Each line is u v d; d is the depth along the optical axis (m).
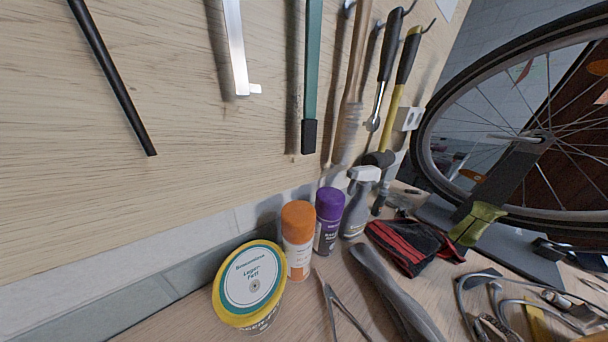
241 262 0.222
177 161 0.152
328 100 0.242
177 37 0.118
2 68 0.084
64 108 0.101
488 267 0.313
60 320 0.163
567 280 0.293
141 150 0.133
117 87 0.091
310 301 0.247
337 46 0.210
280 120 0.204
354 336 0.210
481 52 1.177
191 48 0.126
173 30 0.116
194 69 0.132
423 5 0.288
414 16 0.285
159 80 0.122
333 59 0.215
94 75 0.103
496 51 0.320
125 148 0.126
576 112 0.919
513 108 1.109
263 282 0.198
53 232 0.122
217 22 0.128
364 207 0.322
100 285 0.172
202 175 0.173
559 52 0.926
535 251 0.331
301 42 0.178
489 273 0.297
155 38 0.112
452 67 1.330
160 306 0.232
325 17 0.183
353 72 0.204
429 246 0.318
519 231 0.395
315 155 0.279
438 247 0.316
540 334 0.216
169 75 0.124
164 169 0.149
